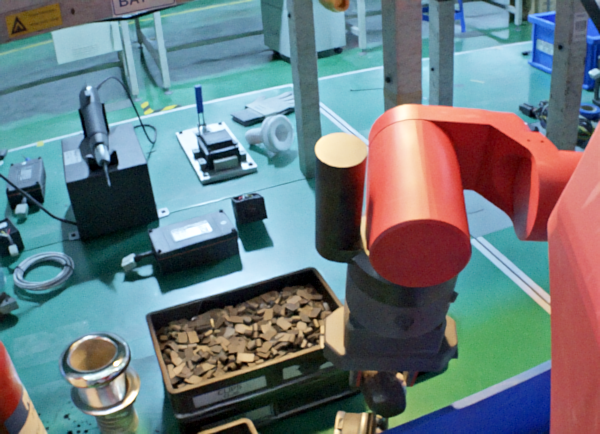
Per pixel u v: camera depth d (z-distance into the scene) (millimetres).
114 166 1101
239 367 715
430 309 478
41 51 5470
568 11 878
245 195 1238
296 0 1100
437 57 1268
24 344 898
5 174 1408
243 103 1650
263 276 1012
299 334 752
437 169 411
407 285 422
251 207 1100
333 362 571
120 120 3785
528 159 434
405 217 384
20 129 3835
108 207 1114
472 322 881
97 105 1169
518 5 4789
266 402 725
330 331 570
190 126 1547
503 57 1851
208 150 1293
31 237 1158
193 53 4853
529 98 1565
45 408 784
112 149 1102
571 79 930
